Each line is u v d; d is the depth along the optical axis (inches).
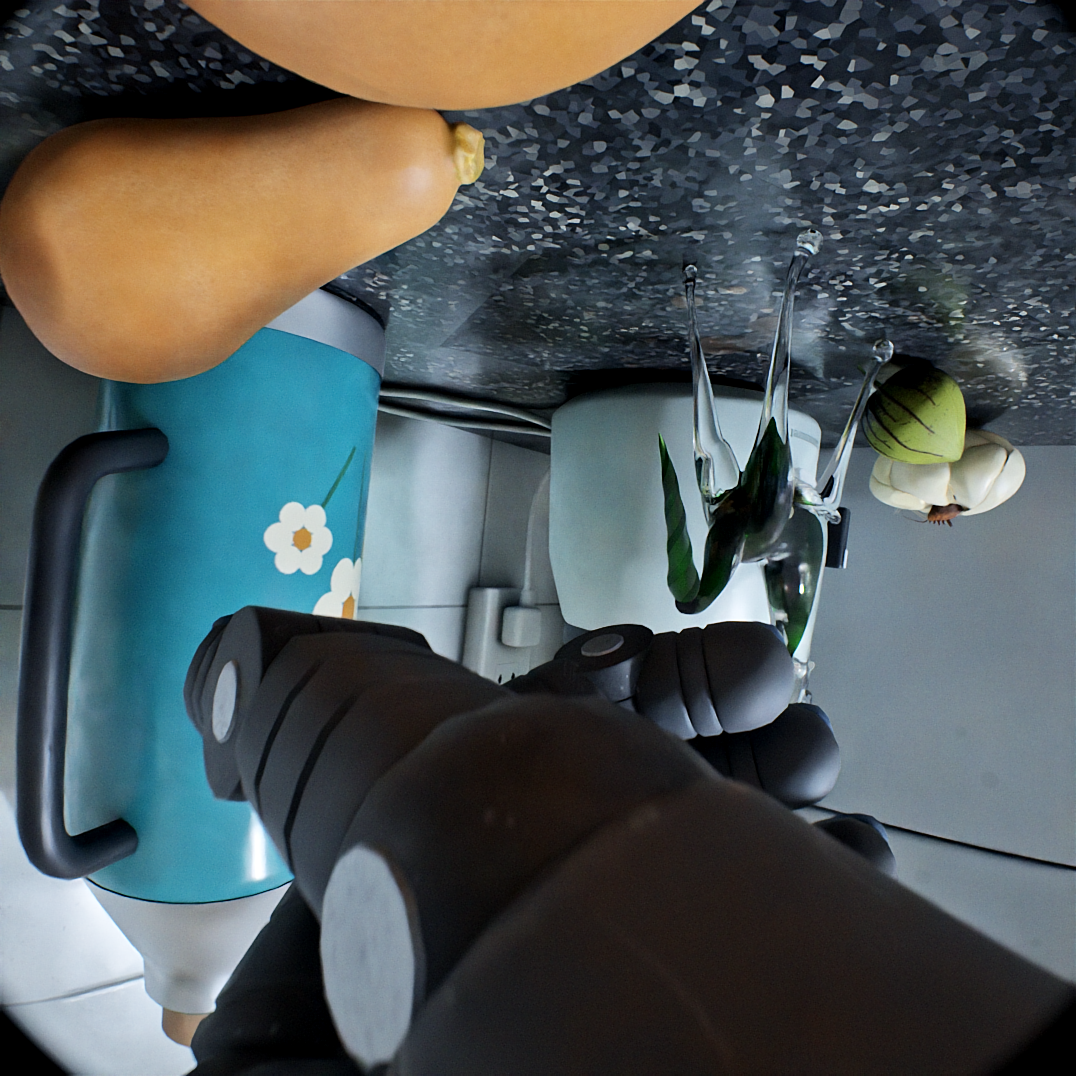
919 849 18.24
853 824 4.59
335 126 4.98
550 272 8.89
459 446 23.05
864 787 19.52
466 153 5.29
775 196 6.42
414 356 13.65
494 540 24.71
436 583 22.42
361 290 10.14
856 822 4.64
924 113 4.82
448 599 22.91
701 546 12.62
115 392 9.31
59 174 4.79
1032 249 6.58
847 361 11.28
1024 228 6.20
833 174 5.89
